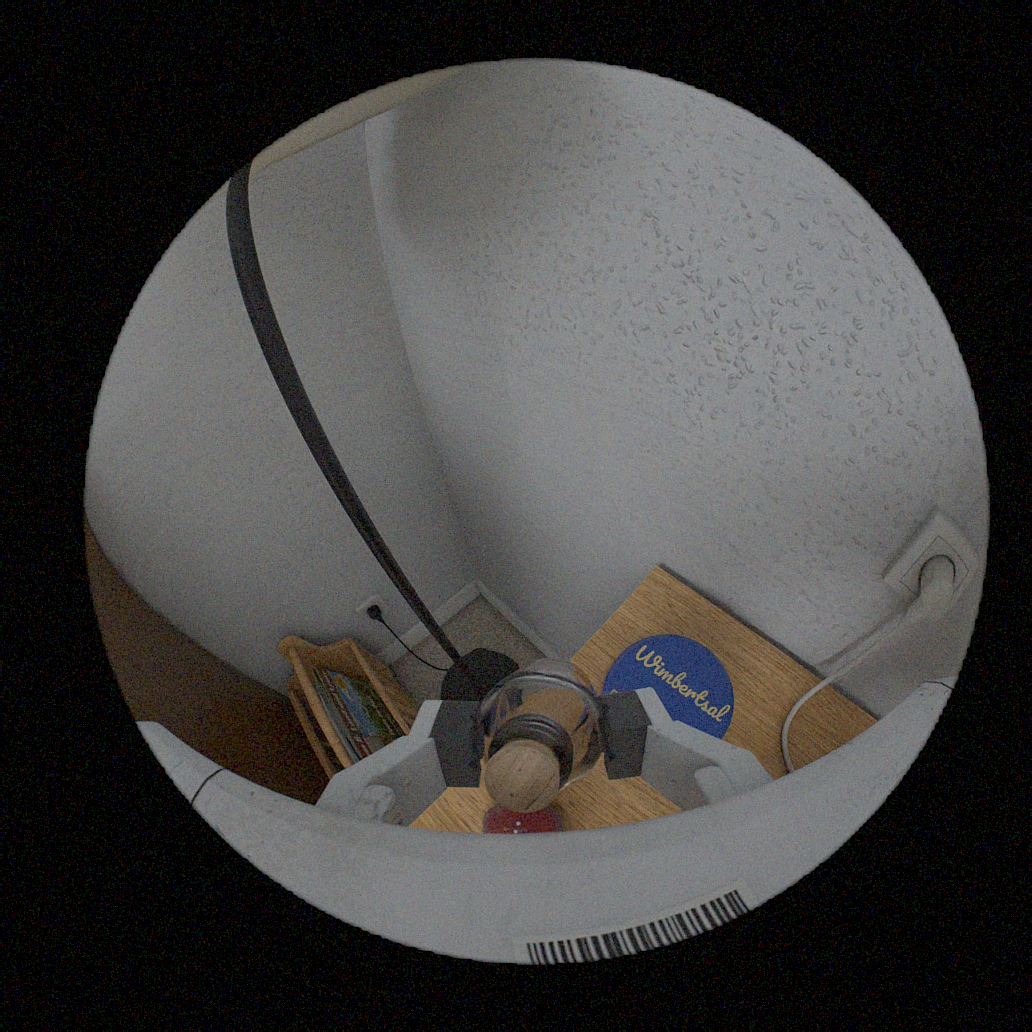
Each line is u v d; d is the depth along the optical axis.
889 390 0.130
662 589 0.363
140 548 0.337
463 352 0.458
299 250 0.352
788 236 0.127
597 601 0.588
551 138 0.175
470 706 0.077
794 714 0.239
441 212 0.311
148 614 0.348
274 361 0.219
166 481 0.354
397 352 0.583
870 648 0.188
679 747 0.057
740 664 0.293
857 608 0.214
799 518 0.231
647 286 0.221
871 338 0.124
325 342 0.474
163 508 0.363
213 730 0.355
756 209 0.129
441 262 0.370
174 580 0.416
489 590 1.134
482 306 0.370
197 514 0.424
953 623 0.120
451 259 0.354
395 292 0.498
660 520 0.362
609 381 0.307
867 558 0.192
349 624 0.837
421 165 0.274
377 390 0.595
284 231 0.314
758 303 0.170
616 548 0.455
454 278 0.373
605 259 0.230
